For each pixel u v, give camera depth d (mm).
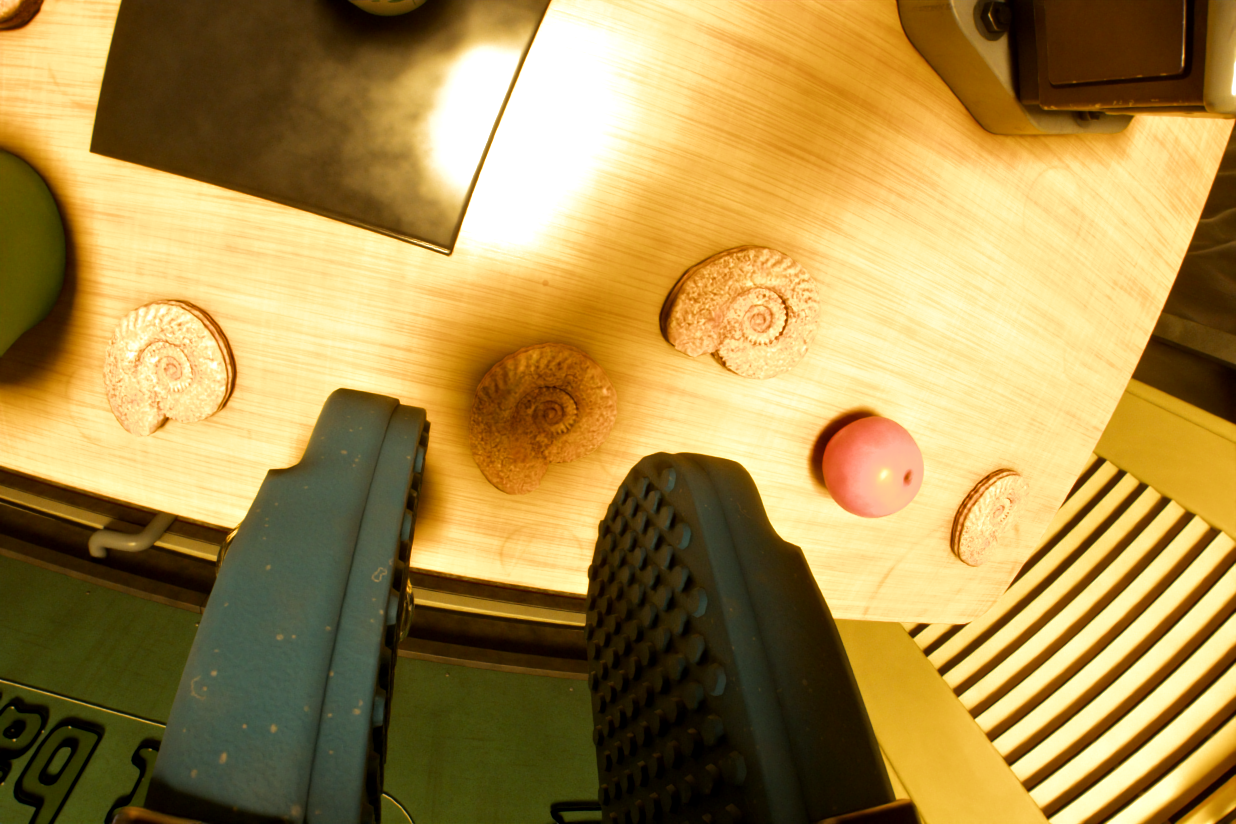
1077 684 413
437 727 934
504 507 361
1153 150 297
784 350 320
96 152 216
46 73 196
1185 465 431
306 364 300
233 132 229
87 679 713
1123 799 319
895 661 586
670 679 54
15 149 209
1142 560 430
